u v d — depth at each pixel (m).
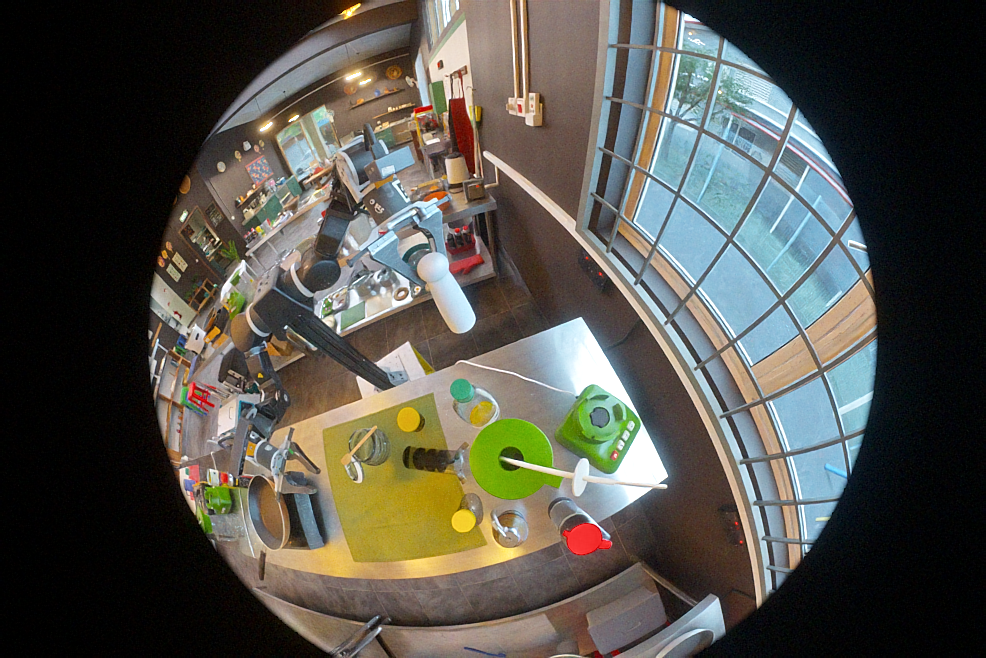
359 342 1.679
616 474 0.512
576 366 0.675
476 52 0.671
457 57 0.894
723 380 0.428
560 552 0.934
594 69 0.308
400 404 0.631
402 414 0.555
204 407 1.216
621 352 0.842
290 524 0.328
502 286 1.886
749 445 0.333
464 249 1.819
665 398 0.645
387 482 0.513
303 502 0.400
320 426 0.585
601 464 0.475
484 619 0.677
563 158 0.673
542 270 1.340
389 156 0.158
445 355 1.596
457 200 1.208
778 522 0.187
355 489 0.491
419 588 0.782
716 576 0.327
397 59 2.954
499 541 0.342
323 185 3.457
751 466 0.307
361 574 0.343
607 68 0.254
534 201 1.056
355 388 1.479
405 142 5.529
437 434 0.588
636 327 0.683
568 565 0.882
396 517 0.461
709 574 0.370
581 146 0.557
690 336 0.496
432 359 1.583
